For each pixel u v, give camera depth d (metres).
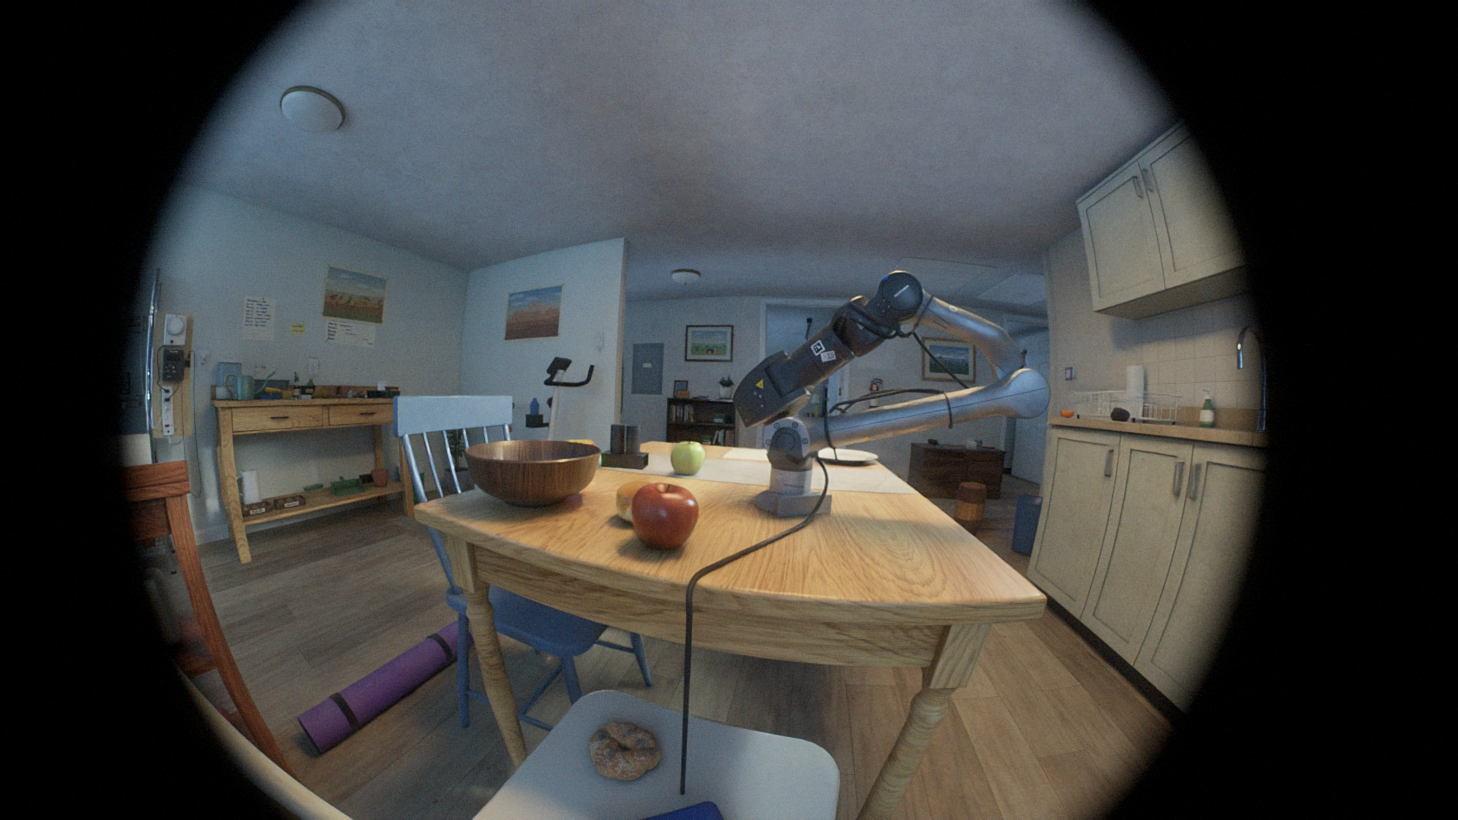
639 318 4.428
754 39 0.783
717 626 0.337
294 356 1.515
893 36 0.662
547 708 0.790
